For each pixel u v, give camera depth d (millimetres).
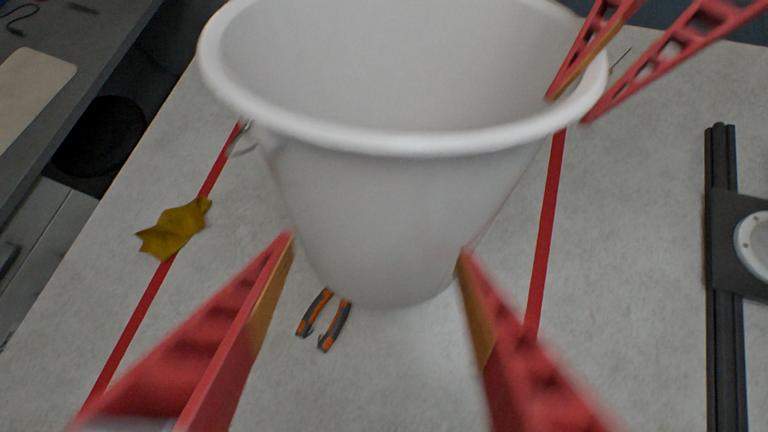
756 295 497
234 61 242
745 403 456
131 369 79
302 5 306
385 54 373
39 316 605
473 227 252
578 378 507
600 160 633
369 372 532
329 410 517
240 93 167
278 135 175
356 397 520
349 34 349
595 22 181
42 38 882
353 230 234
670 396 490
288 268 141
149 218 660
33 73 835
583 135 655
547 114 165
